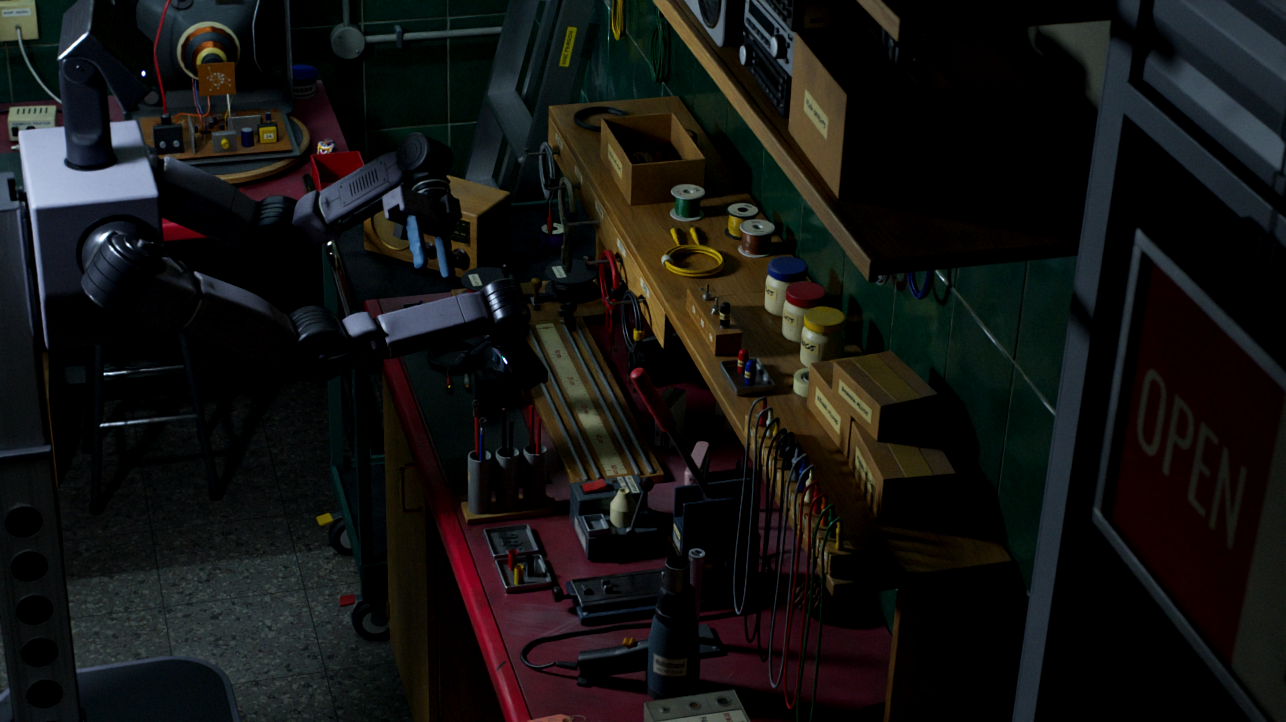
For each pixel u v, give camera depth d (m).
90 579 4.989
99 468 5.170
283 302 5.639
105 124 3.532
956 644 3.011
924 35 2.704
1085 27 2.615
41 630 3.875
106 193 3.476
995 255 2.577
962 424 3.098
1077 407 2.542
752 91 2.950
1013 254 2.583
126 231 3.452
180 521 5.195
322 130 5.125
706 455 3.774
